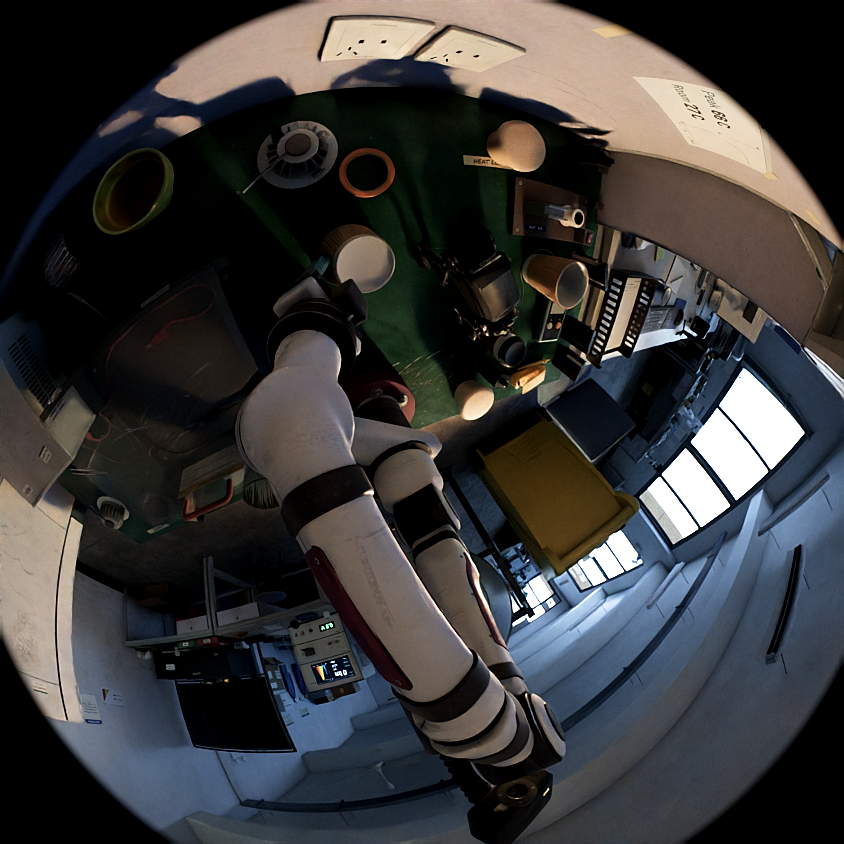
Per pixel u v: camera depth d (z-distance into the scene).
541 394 1.377
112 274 0.118
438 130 0.189
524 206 0.318
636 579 4.987
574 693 2.360
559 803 0.507
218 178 0.133
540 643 5.690
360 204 0.258
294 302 0.164
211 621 1.368
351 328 0.172
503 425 2.303
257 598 1.760
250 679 1.569
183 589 1.942
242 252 0.234
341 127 0.151
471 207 0.313
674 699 0.805
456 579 0.255
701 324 0.954
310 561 0.108
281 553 2.254
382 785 1.556
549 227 0.367
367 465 0.398
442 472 2.394
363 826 0.685
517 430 2.473
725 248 0.153
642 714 0.850
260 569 2.313
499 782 0.082
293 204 0.219
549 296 0.411
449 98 0.141
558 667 3.212
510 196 0.309
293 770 1.739
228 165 0.126
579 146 0.202
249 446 0.099
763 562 1.143
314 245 0.279
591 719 1.534
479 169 0.258
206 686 1.386
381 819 0.819
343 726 4.017
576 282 0.409
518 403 2.148
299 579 2.422
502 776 0.084
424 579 0.275
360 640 0.101
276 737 1.212
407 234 0.321
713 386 2.364
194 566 1.769
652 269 0.566
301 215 0.236
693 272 0.650
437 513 0.340
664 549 3.947
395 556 0.110
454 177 0.263
